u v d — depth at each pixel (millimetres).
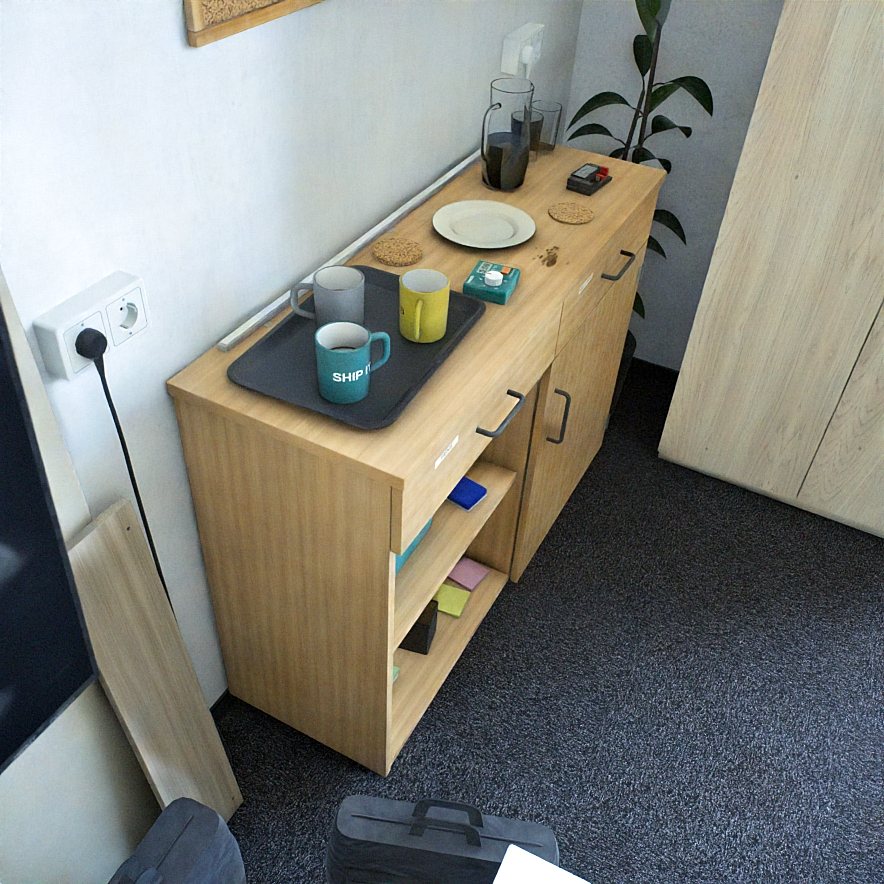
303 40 1347
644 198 1892
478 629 2107
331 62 1432
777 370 2222
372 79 1560
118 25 1030
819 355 2146
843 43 1750
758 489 2516
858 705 1999
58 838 1380
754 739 1919
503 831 1427
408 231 1718
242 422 1279
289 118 1384
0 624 622
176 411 1358
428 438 1245
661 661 2063
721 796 1814
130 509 1274
